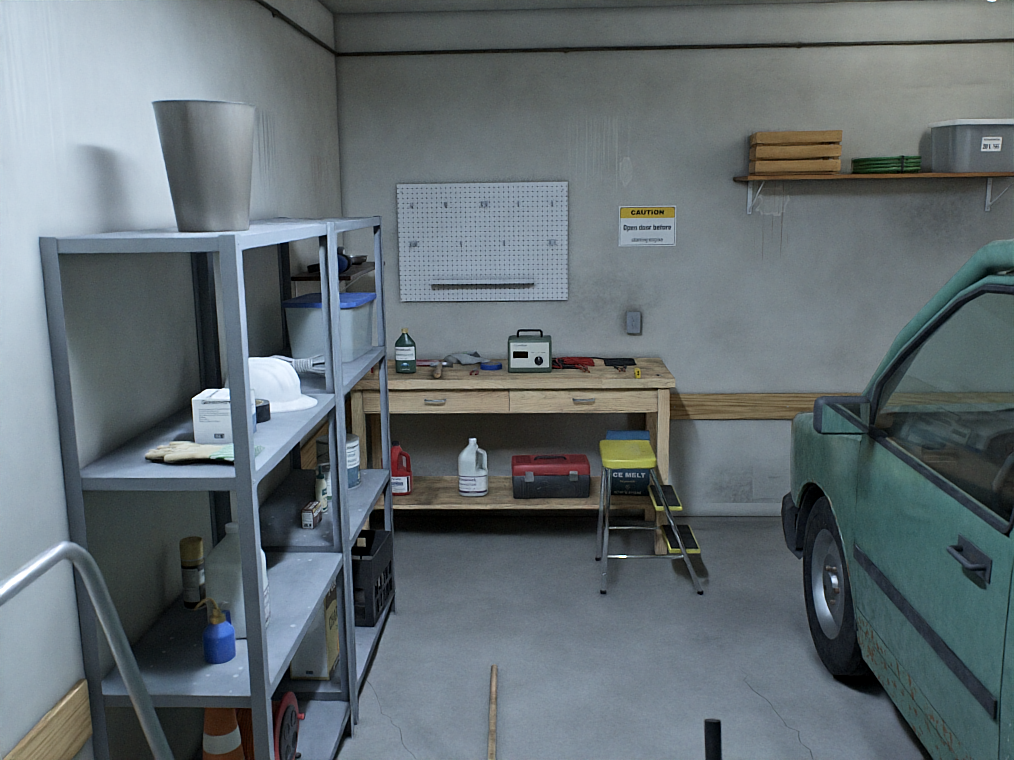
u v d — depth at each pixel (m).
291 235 2.433
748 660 3.634
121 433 2.381
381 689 3.458
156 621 2.570
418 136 4.940
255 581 2.120
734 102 4.839
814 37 4.762
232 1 3.257
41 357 2.003
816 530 3.648
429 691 3.439
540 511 5.302
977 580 2.200
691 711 3.282
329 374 2.943
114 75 2.353
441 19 4.824
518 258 5.016
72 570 2.130
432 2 4.585
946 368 5.051
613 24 4.792
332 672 3.315
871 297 4.997
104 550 2.285
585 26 4.800
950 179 4.865
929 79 4.777
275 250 3.766
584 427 5.199
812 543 3.705
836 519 3.257
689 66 4.815
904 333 2.809
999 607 2.095
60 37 2.089
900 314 5.007
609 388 4.579
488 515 5.320
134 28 2.470
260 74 3.578
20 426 1.921
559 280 5.029
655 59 4.816
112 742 2.322
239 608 2.437
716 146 4.884
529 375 4.651
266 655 2.180
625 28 4.793
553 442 5.223
